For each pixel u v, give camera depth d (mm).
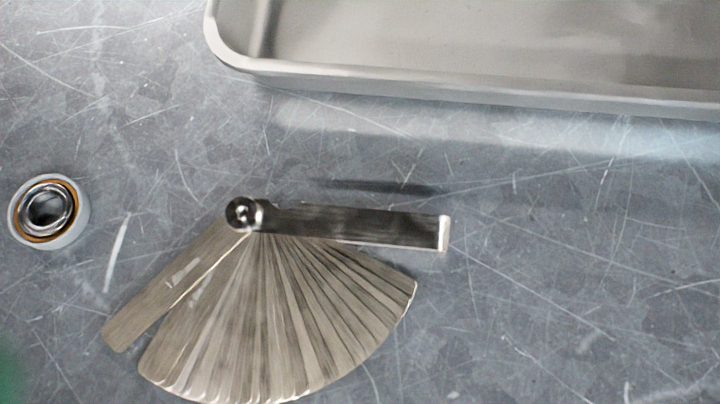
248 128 255
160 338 225
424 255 234
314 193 244
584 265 229
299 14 270
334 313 224
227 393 219
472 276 230
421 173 244
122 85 265
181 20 274
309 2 272
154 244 241
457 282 230
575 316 223
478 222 237
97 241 242
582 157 243
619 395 214
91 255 240
